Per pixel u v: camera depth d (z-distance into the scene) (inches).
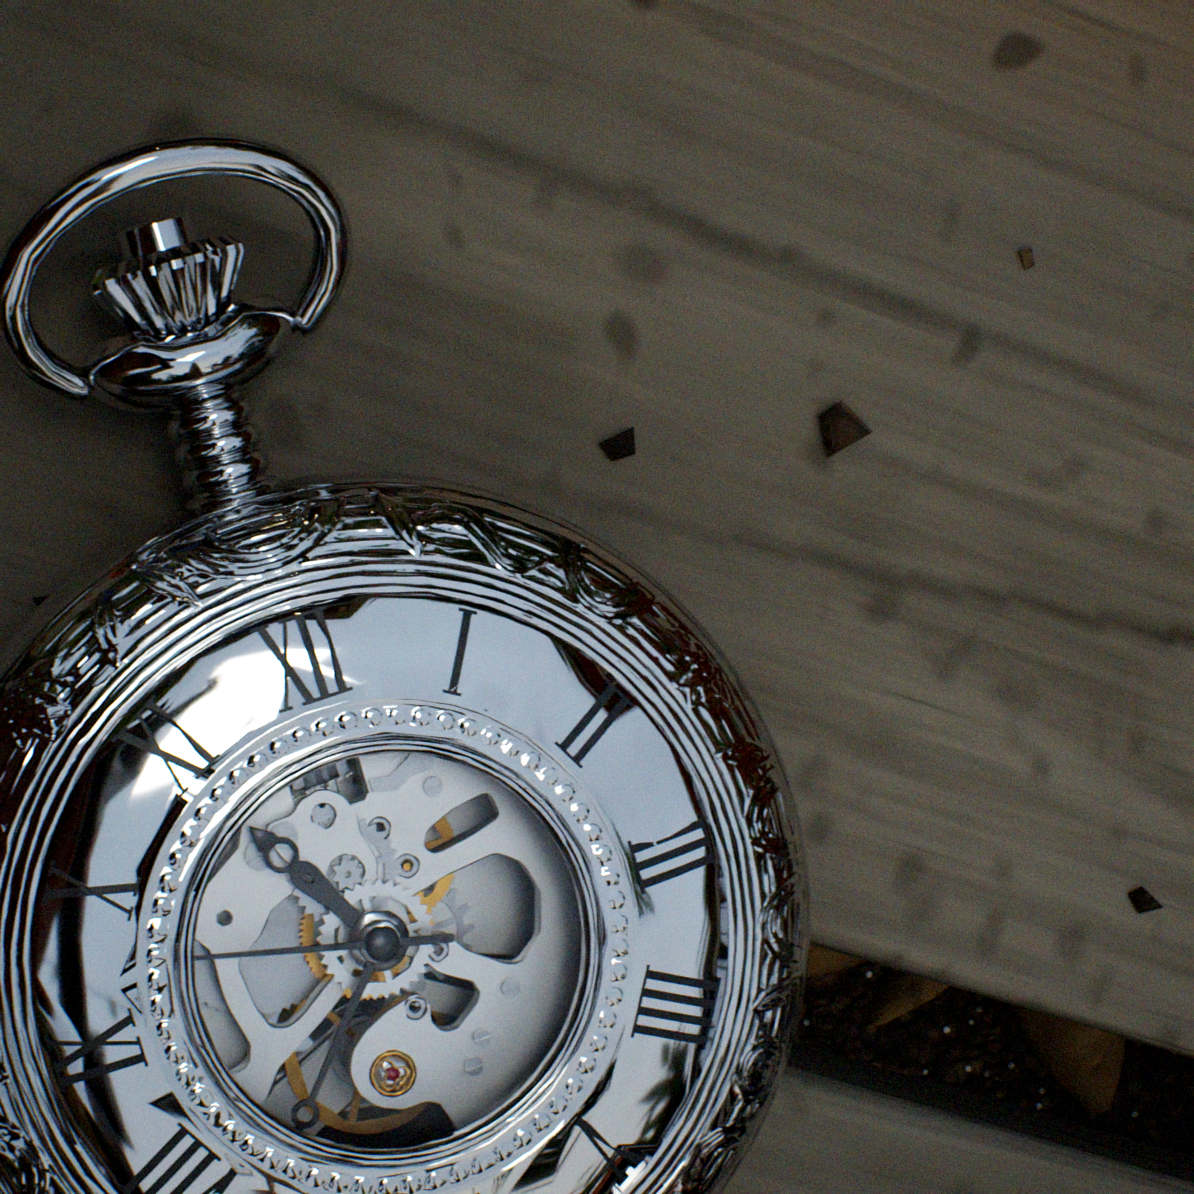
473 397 6.57
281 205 6.44
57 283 6.33
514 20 6.56
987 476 6.89
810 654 6.79
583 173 6.61
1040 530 6.93
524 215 6.58
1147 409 6.98
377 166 6.49
